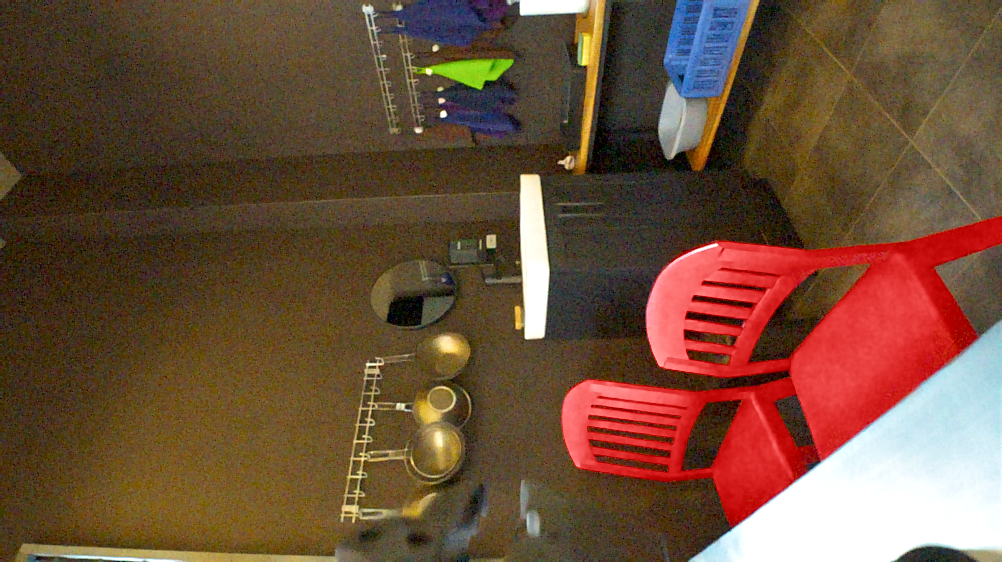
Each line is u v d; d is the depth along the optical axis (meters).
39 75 2.174
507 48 2.058
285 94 2.261
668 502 1.527
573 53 1.841
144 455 1.732
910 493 0.289
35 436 1.802
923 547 0.168
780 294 0.888
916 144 1.179
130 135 2.431
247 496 1.621
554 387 1.805
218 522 1.572
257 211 2.342
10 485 1.685
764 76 1.889
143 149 2.497
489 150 2.444
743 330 0.991
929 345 0.687
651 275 1.627
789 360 1.056
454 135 2.315
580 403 1.415
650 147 2.383
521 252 2.090
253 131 2.416
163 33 2.036
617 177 1.888
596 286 1.676
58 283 2.311
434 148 2.487
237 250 2.365
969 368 0.249
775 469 1.123
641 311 1.780
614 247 1.673
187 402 1.858
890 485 0.306
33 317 2.184
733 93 2.160
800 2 1.625
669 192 1.830
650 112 2.305
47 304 2.229
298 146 2.484
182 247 2.407
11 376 1.984
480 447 1.681
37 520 1.602
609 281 1.655
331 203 2.299
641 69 2.143
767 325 1.568
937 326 0.672
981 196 1.011
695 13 1.859
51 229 2.445
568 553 0.094
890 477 0.306
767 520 0.462
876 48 1.294
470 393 1.811
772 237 1.647
